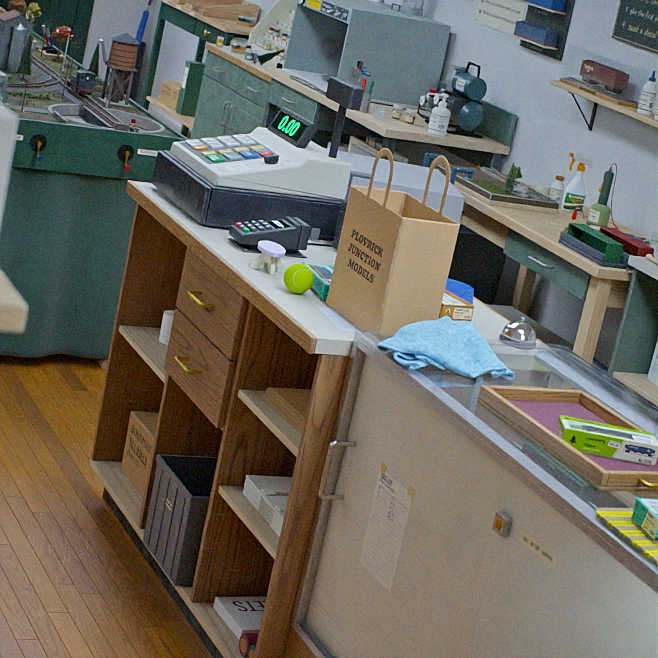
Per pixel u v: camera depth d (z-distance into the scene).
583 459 2.856
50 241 5.682
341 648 3.492
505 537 2.923
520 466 2.891
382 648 3.332
